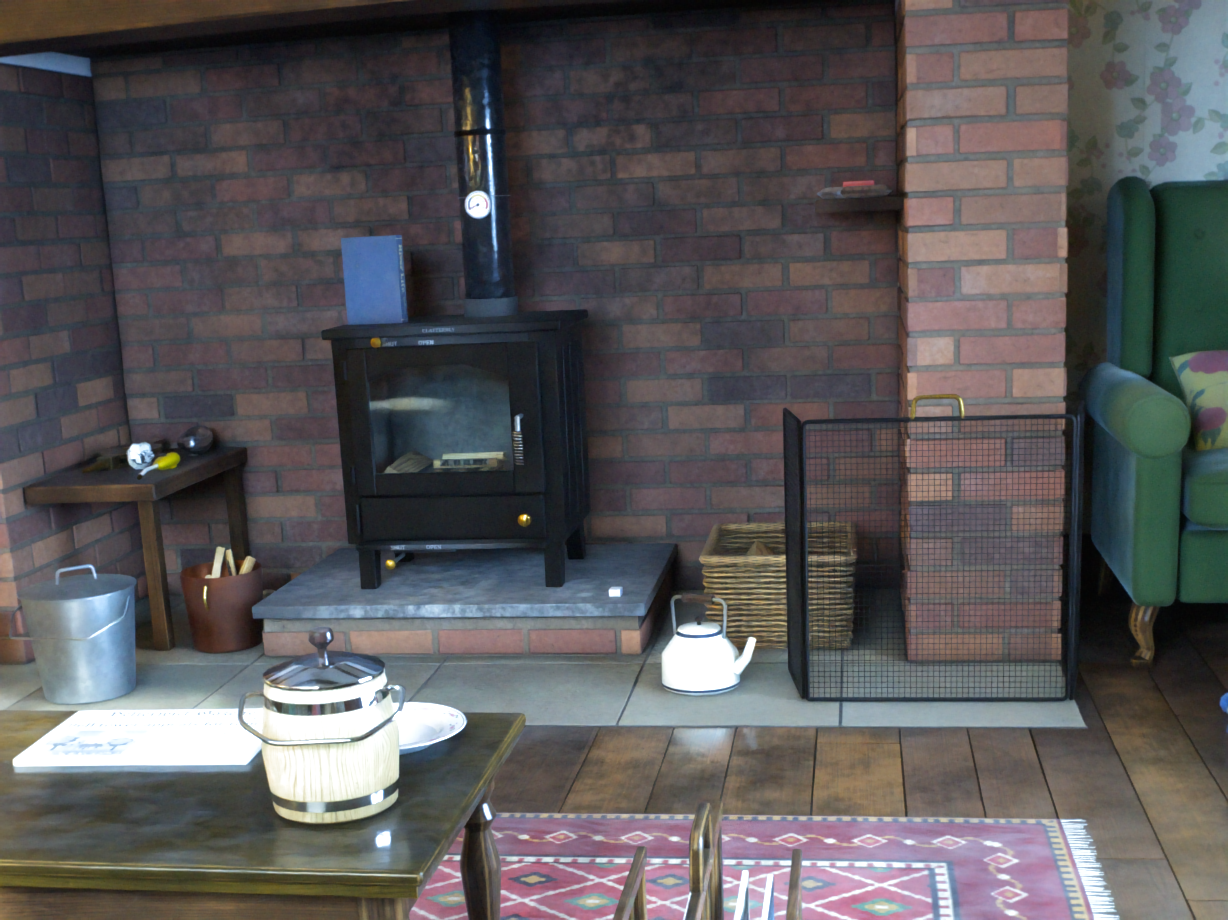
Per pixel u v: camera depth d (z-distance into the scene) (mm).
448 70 4155
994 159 3306
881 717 3233
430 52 4152
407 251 4296
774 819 2720
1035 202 3314
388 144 4226
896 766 2961
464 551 4405
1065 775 2867
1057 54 3232
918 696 3357
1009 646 3564
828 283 4135
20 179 3945
